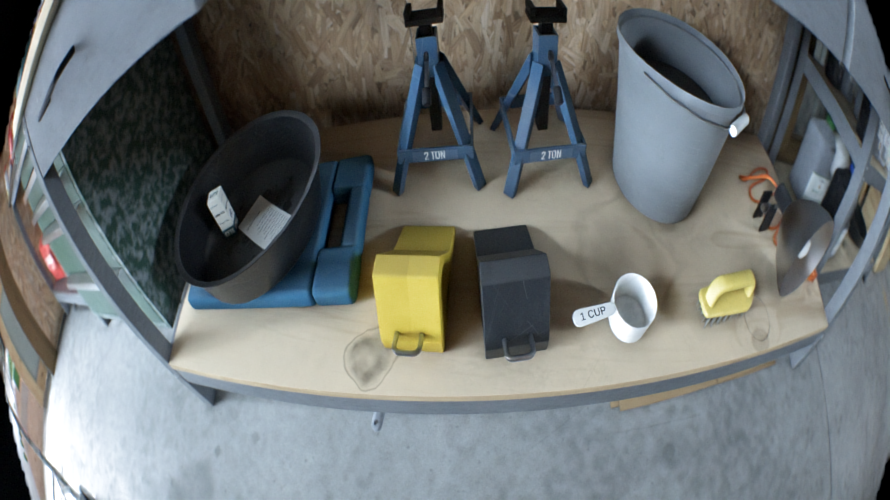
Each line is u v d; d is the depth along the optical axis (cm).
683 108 46.5
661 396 68.5
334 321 63.1
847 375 52.2
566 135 80.4
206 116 79.4
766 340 50.3
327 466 69.8
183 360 61.1
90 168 41.7
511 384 55.1
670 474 60.6
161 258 70.8
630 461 64.0
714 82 56.1
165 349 60.4
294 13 71.0
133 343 88.0
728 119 44.7
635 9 58.4
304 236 63.5
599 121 82.3
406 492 66.7
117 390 78.8
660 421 66.7
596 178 73.4
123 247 55.6
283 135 75.6
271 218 70.7
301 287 62.2
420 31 59.9
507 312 52.6
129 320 48.9
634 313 57.9
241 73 80.1
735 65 69.4
